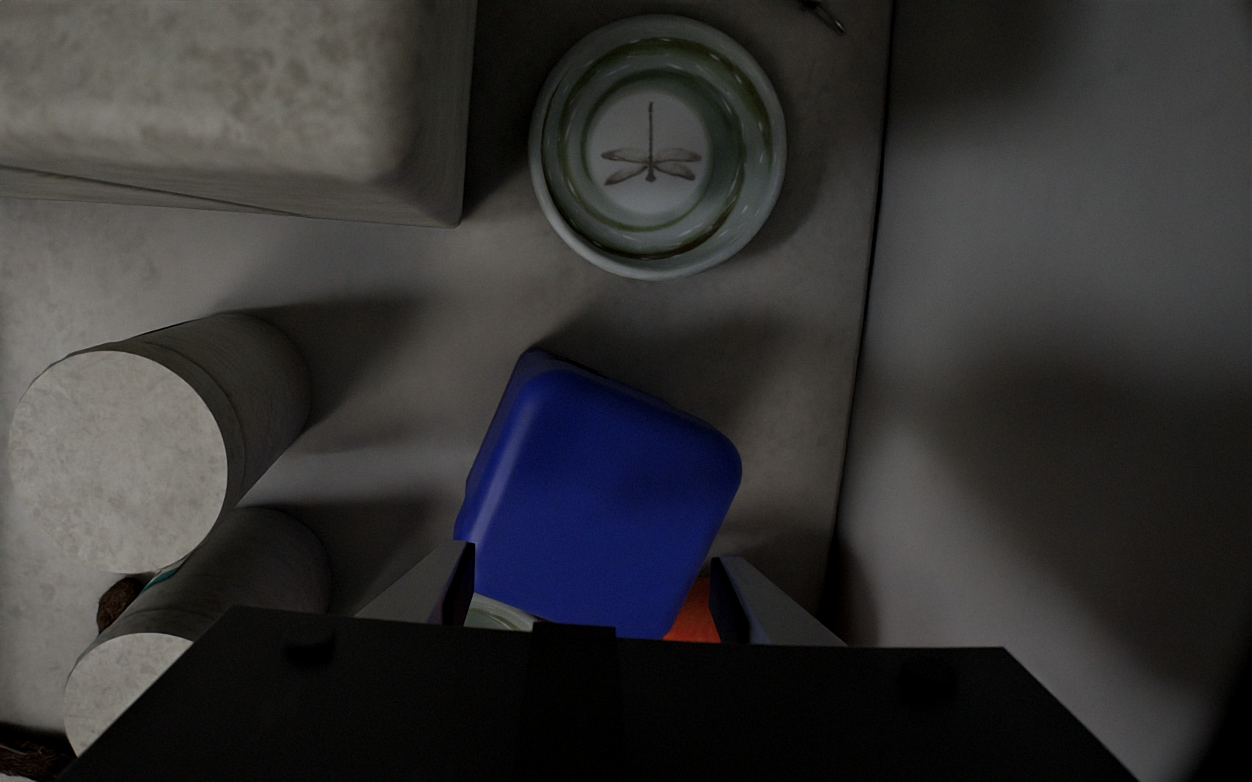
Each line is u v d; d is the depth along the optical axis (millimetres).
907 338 266
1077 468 179
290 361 263
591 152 271
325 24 65
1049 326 194
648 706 71
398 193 90
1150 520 154
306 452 287
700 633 242
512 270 283
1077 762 58
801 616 134
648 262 266
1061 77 192
